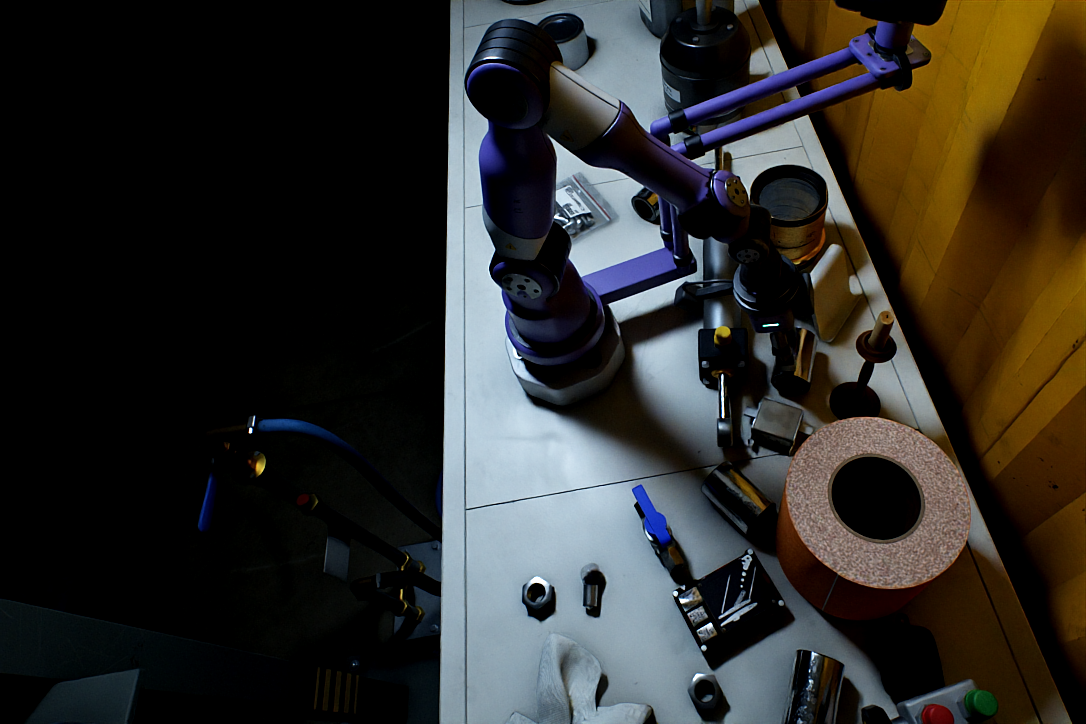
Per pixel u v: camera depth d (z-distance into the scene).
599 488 0.787
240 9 3.258
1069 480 0.759
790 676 0.642
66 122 2.909
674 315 0.906
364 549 1.745
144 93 2.963
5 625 0.675
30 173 2.744
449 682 0.692
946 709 0.503
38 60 3.206
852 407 0.794
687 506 0.764
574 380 0.814
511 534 0.769
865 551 0.572
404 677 1.562
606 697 0.670
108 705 0.700
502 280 0.688
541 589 0.732
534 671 0.689
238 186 2.563
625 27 1.267
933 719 0.501
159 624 1.698
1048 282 0.746
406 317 2.138
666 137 0.705
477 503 0.793
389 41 2.976
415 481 1.832
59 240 2.508
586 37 1.263
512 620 0.718
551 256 0.682
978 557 0.702
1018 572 0.935
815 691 0.612
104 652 0.781
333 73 2.892
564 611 0.717
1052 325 0.693
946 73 0.883
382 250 2.305
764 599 0.680
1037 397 0.744
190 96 2.914
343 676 1.281
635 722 0.621
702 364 0.799
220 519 1.834
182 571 1.766
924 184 1.006
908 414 0.795
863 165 1.141
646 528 0.698
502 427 0.843
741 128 0.660
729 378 0.834
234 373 2.093
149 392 2.089
